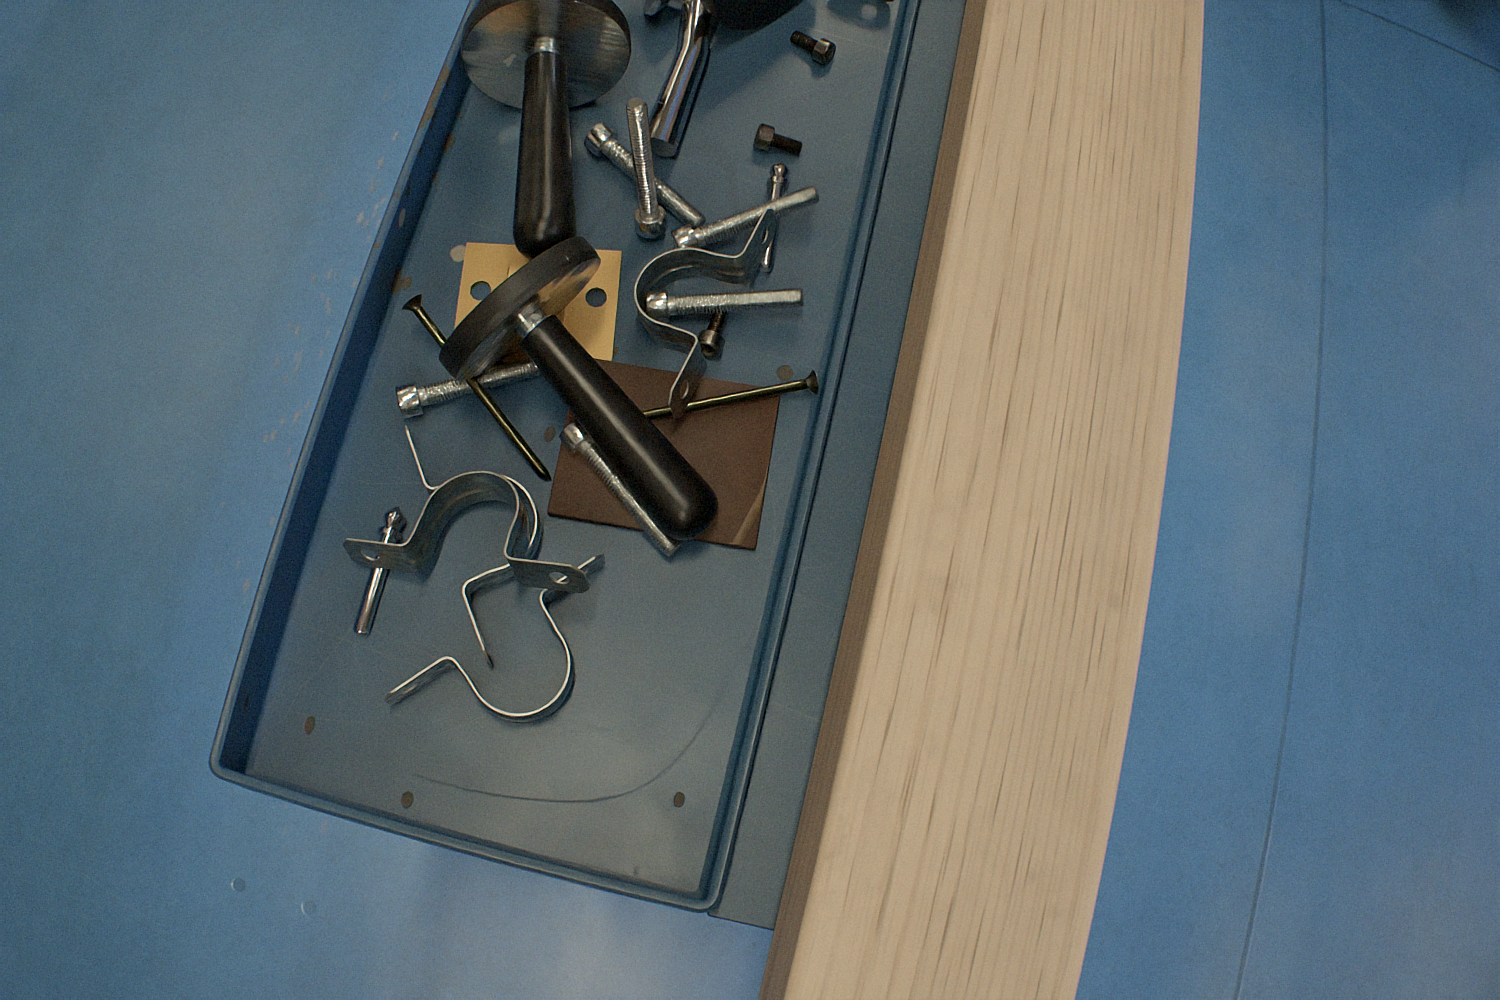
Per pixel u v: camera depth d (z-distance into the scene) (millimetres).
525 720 465
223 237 963
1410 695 910
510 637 482
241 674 442
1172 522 938
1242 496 947
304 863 837
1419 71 1081
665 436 502
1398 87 1072
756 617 489
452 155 538
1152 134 382
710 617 489
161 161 980
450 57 516
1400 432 971
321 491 488
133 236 960
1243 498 947
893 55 562
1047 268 367
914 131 552
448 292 520
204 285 951
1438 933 857
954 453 349
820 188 542
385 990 817
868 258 534
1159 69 390
